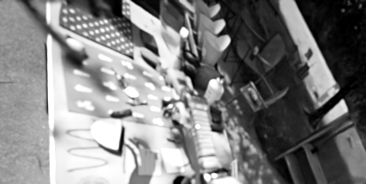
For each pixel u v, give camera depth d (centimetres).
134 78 58.5
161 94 64.9
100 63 51.6
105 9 27.6
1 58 75.3
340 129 196.4
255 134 230.7
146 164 51.5
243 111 227.2
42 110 79.6
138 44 64.8
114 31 58.7
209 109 81.0
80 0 23.1
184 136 65.0
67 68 44.7
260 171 207.9
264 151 233.5
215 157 44.3
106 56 53.7
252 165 199.0
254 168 200.1
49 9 46.3
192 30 74.4
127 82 54.0
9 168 66.8
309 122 521.4
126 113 51.8
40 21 18.5
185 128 66.6
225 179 37.7
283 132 316.5
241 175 176.8
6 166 66.4
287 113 377.6
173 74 45.4
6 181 65.2
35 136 75.1
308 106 600.6
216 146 76.7
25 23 85.8
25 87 77.9
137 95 55.6
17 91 75.6
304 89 659.7
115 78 51.7
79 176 39.3
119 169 45.9
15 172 67.6
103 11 27.4
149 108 59.0
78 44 46.3
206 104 43.0
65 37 45.4
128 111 51.7
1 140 67.7
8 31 80.0
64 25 47.4
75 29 49.3
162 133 59.6
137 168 49.5
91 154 42.4
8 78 74.9
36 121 76.9
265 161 226.1
